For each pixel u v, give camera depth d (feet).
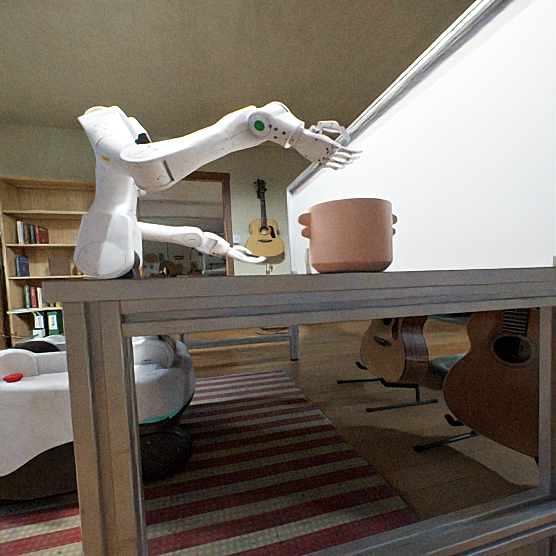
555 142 1.741
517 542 1.508
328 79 7.099
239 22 5.439
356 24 5.547
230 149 2.420
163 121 8.816
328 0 5.045
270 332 9.697
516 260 1.992
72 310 0.947
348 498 2.456
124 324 0.988
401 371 3.980
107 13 5.188
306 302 1.152
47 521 2.309
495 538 1.467
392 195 3.187
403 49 6.202
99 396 1.011
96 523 0.992
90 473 0.981
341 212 1.603
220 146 2.313
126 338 1.083
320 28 5.617
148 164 2.009
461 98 2.319
